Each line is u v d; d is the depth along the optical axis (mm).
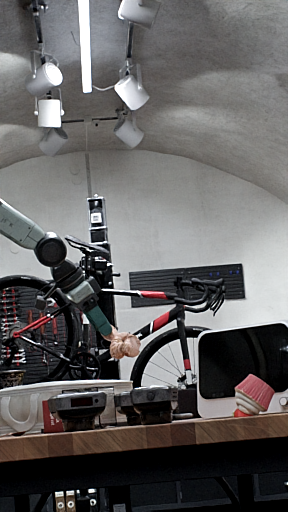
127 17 5562
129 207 9450
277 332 2270
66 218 9412
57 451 1959
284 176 8873
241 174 9403
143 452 2020
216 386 2337
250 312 9373
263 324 2297
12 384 2957
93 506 8450
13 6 6076
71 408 2031
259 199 9510
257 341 2295
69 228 9401
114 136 9083
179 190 9490
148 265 9388
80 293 2595
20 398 2624
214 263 9417
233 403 2309
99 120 8331
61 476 2007
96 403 2044
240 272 9386
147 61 7188
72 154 9492
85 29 6060
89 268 6554
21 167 9456
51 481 2005
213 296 6284
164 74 7404
